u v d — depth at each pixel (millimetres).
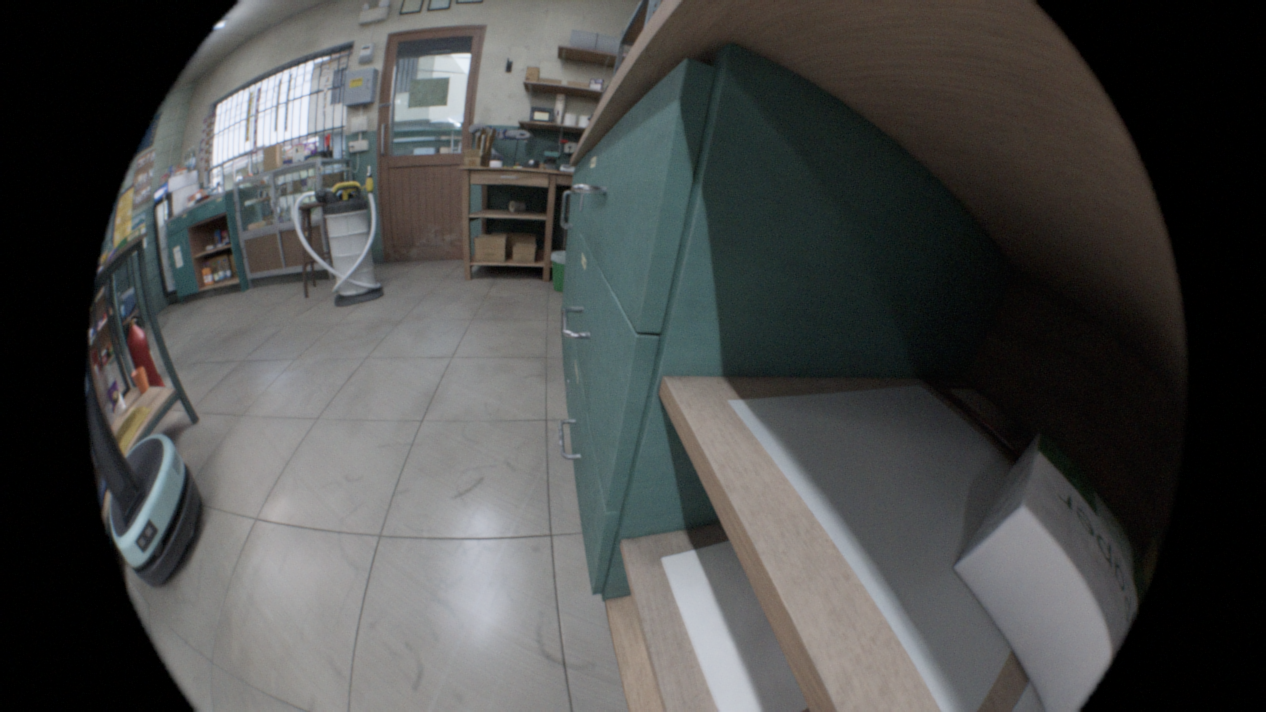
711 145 135
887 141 144
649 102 170
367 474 631
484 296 1777
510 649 415
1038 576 54
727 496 134
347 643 315
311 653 263
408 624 394
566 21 1516
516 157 2113
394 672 313
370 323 1285
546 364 1230
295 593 334
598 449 351
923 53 52
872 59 75
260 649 201
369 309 1418
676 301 184
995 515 103
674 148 141
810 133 137
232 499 396
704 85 122
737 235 168
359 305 1445
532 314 1634
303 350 987
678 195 157
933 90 71
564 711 344
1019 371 275
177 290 957
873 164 154
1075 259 99
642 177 187
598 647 450
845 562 106
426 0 1055
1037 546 59
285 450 587
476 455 778
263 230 1311
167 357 329
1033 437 248
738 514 125
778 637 90
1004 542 75
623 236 237
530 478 754
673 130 135
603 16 1543
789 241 177
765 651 234
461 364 1126
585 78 1855
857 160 151
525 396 1032
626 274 227
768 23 79
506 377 1106
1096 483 131
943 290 243
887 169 157
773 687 202
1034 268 198
